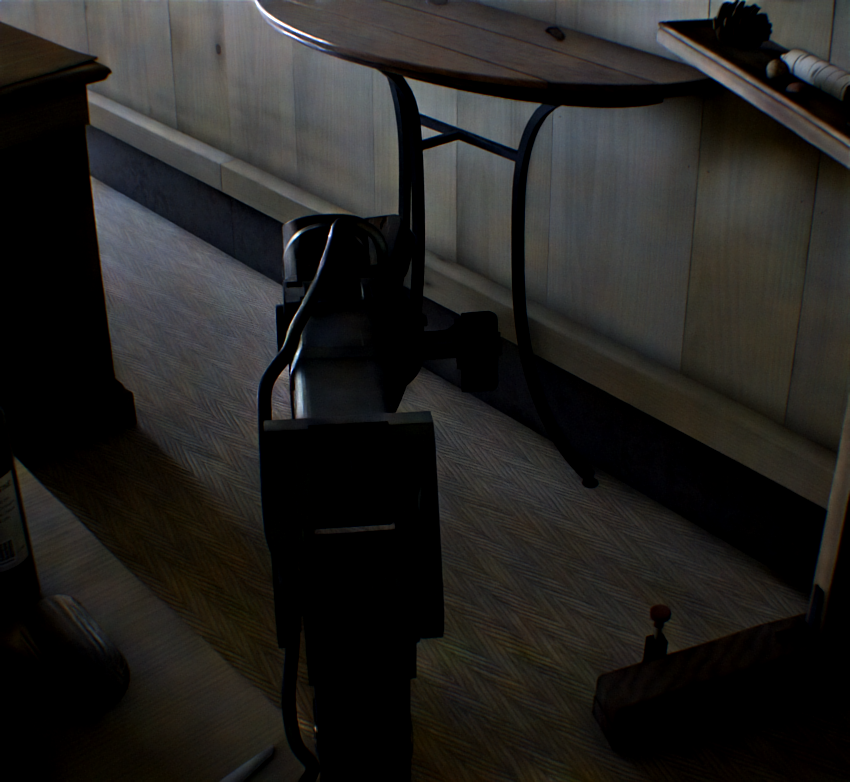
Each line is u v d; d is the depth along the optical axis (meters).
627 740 2.036
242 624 2.328
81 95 2.514
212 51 3.412
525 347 2.698
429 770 2.026
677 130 2.310
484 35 2.371
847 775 1.983
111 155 4.000
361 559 0.678
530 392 2.729
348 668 0.695
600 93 2.142
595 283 2.607
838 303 2.161
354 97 3.006
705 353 2.441
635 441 2.623
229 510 2.622
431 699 2.164
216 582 2.428
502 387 2.895
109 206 3.947
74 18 3.975
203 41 3.431
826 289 2.172
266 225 3.427
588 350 2.604
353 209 3.157
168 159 3.669
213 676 1.173
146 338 3.232
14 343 2.657
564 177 2.573
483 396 2.958
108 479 2.714
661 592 2.392
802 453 2.268
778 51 1.895
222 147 3.532
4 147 2.448
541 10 2.463
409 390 3.011
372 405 0.711
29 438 2.725
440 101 2.781
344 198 3.171
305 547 0.670
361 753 0.743
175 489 2.684
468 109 2.722
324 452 0.683
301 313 0.805
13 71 2.480
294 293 0.872
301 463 0.668
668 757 2.038
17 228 2.561
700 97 2.243
